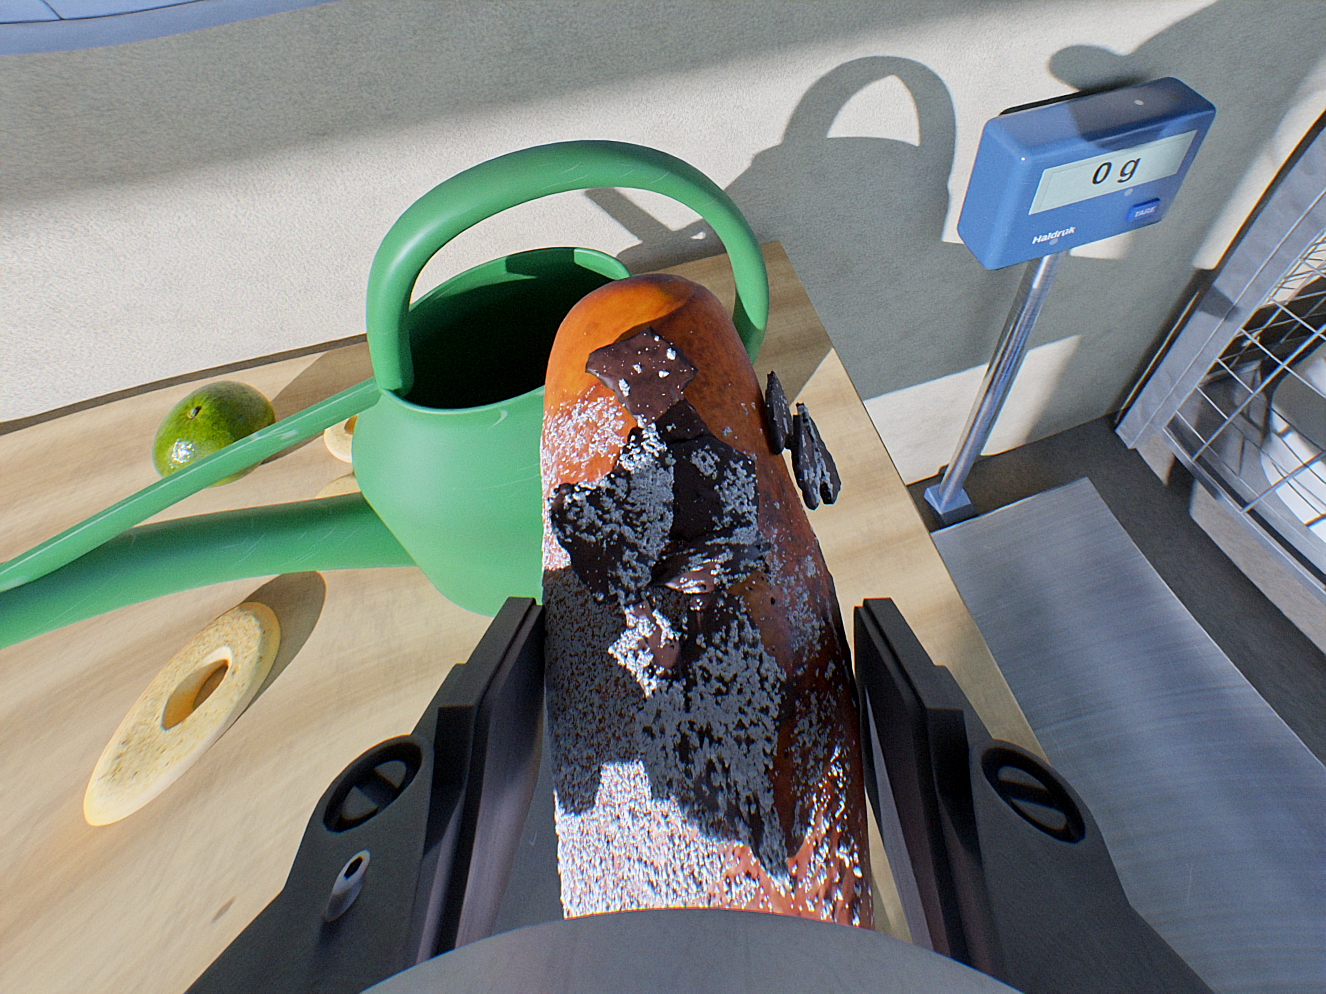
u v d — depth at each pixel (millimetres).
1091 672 917
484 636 114
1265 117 803
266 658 409
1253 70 740
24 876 390
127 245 502
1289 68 755
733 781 102
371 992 64
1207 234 944
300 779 380
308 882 80
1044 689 904
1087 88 681
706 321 162
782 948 62
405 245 286
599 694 113
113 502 498
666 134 575
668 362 147
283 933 78
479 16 469
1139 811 850
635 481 125
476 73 494
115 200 477
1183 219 897
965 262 813
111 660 433
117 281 519
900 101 624
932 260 792
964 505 1111
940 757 93
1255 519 1049
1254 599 1051
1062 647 935
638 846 103
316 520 371
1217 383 1197
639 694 110
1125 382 1197
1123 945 77
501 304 439
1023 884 78
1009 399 1092
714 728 104
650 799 104
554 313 465
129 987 362
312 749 386
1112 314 1010
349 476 488
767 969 61
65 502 504
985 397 919
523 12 476
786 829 103
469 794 94
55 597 313
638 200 613
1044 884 79
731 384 151
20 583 309
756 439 144
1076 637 943
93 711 420
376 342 307
